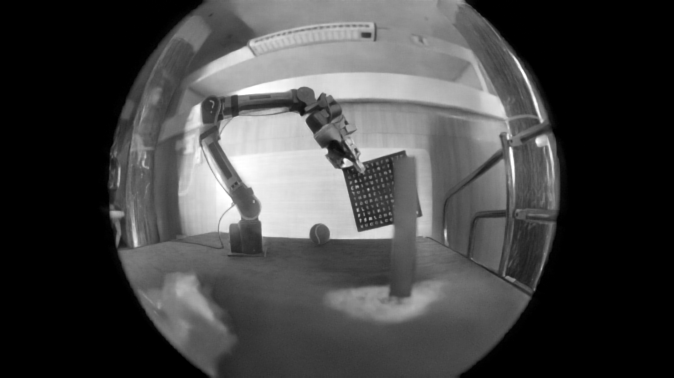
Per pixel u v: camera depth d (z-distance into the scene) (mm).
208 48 1398
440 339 115
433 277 277
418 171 713
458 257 345
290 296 247
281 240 609
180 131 965
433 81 797
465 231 790
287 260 420
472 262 299
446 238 571
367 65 1093
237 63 932
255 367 86
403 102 846
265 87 887
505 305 107
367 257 436
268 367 91
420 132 836
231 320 155
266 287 269
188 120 925
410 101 826
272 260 412
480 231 777
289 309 208
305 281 309
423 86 802
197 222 943
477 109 764
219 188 798
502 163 772
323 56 1000
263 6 1014
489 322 98
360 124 867
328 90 849
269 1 957
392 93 817
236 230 422
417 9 1012
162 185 1003
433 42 801
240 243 422
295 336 150
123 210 569
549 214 101
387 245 530
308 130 891
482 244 771
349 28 741
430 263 346
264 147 911
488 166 327
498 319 90
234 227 424
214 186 936
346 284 297
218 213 793
